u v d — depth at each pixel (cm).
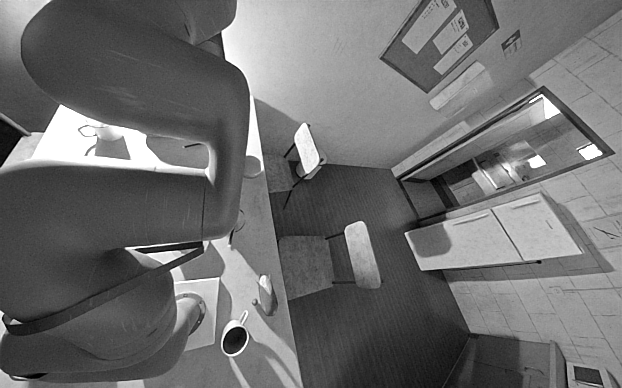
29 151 62.3
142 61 9.3
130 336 13.0
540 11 98.0
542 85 150.8
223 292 53.9
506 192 179.9
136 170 12.7
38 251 8.5
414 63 117.1
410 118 181.0
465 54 119.0
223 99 12.4
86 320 9.9
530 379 119.5
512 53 127.9
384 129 188.1
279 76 103.6
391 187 282.9
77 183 10.1
